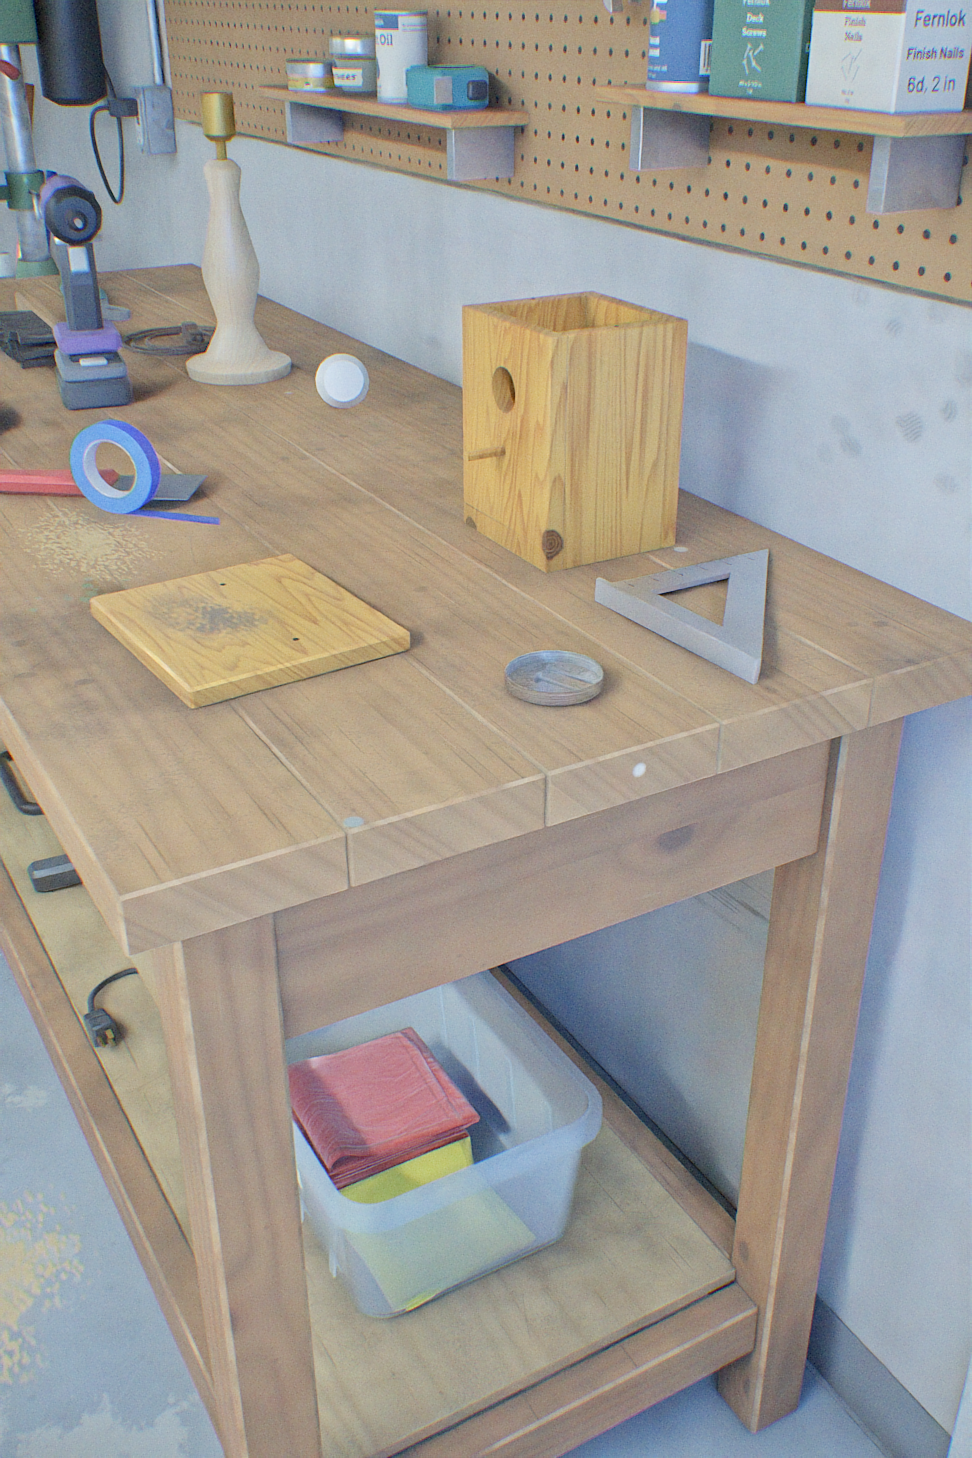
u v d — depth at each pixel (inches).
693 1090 63.92
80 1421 58.12
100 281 89.28
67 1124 73.19
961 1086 48.10
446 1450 49.11
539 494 44.62
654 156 45.63
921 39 35.01
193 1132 36.56
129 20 95.81
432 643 40.70
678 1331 53.43
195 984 33.82
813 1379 59.87
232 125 63.20
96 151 92.95
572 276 56.90
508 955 39.47
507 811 33.90
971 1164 48.60
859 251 41.84
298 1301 40.31
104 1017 66.63
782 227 44.42
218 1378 42.39
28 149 97.93
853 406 44.90
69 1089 66.28
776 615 42.49
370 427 60.26
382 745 35.30
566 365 42.58
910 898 48.09
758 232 45.43
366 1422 49.35
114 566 45.94
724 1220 57.39
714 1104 62.61
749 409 49.34
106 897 30.46
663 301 52.12
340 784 33.59
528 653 38.97
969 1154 48.57
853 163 41.23
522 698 37.26
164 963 34.62
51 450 57.34
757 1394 56.40
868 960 50.84
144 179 101.06
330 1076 60.15
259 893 31.20
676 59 42.47
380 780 33.76
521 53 54.64
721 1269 55.19
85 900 77.28
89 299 62.16
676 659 39.75
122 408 62.93
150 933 30.19
